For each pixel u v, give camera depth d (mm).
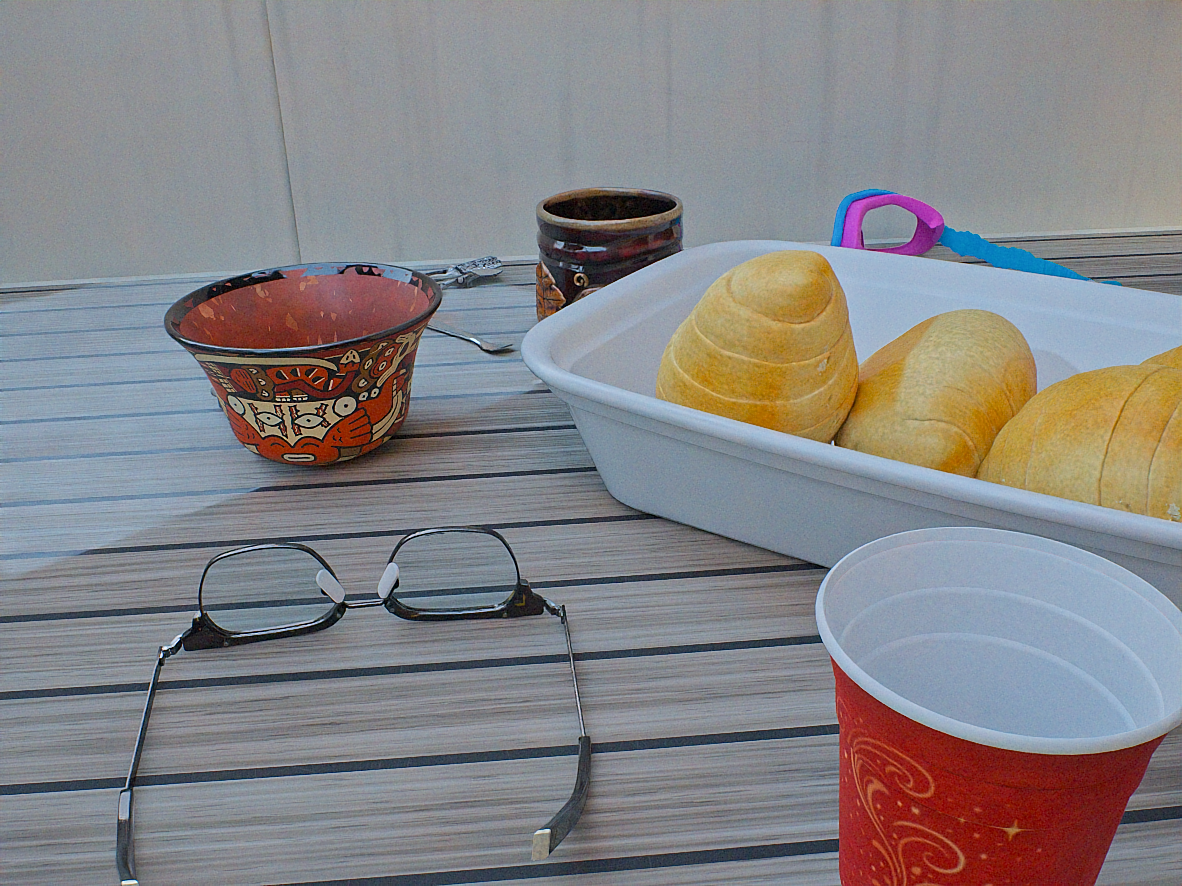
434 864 322
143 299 809
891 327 599
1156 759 352
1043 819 218
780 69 855
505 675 401
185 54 815
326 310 599
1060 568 265
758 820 335
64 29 800
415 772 357
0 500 533
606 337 540
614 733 372
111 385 661
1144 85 883
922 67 863
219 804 346
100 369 685
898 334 597
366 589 455
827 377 440
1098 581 259
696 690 391
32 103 820
